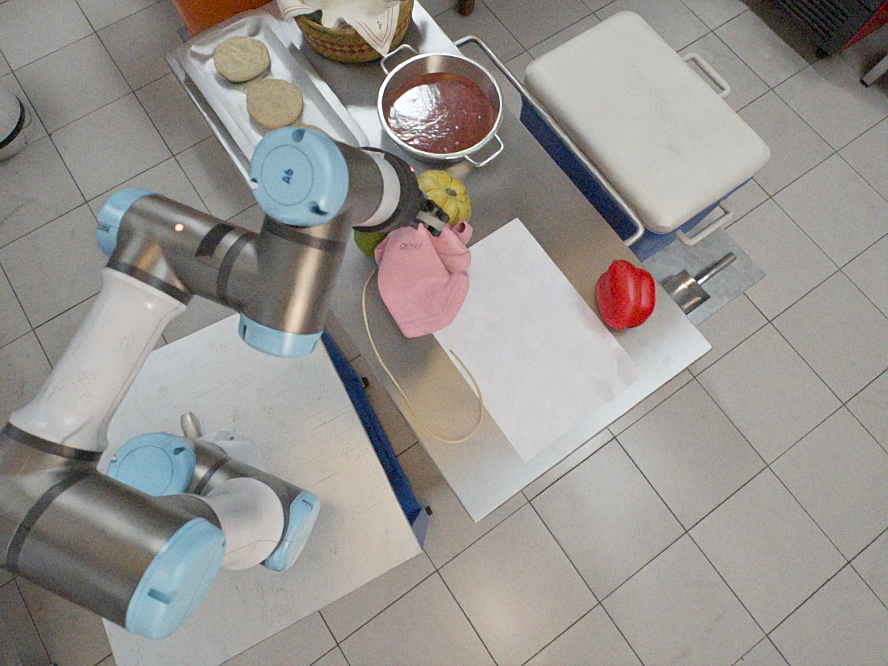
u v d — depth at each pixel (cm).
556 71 100.0
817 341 162.8
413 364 71.0
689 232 121.5
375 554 71.6
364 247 71.1
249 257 36.8
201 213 39.1
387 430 153.6
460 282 73.3
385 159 44.8
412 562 143.7
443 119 80.7
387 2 81.1
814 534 147.1
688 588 142.8
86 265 166.7
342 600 140.9
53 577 31.3
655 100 98.5
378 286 74.1
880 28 197.4
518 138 81.1
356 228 46.8
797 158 181.1
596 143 96.1
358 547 71.8
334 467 74.7
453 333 72.2
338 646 138.0
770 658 138.4
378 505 73.4
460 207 69.4
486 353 71.5
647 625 140.2
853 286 168.1
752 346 162.1
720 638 139.5
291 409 76.9
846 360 161.3
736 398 157.5
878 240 173.0
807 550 145.9
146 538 32.2
